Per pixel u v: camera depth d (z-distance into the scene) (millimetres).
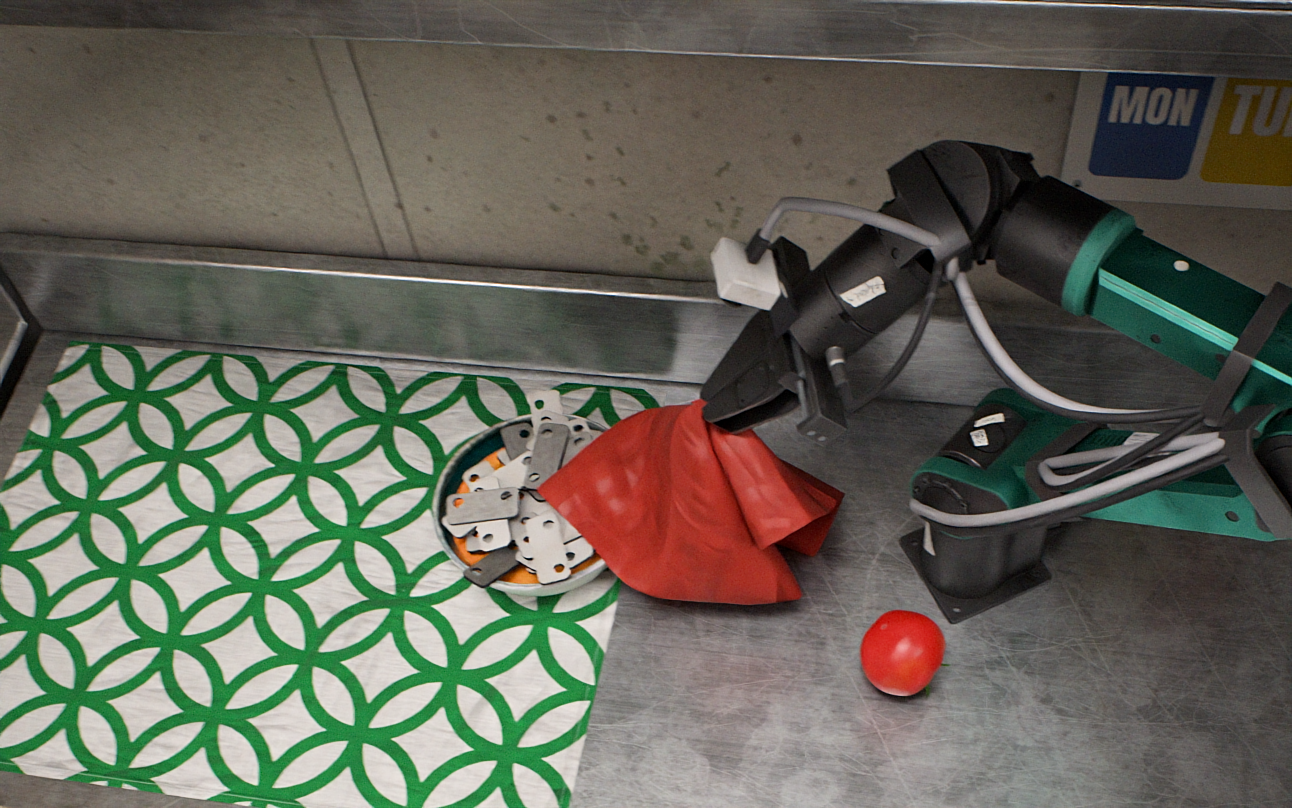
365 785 1076
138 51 1044
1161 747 1026
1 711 1138
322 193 1135
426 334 1223
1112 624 1074
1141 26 565
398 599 1148
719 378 950
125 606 1172
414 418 1229
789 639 1096
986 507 955
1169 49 571
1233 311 748
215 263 1197
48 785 1105
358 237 1171
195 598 1168
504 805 1057
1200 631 1064
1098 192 989
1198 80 900
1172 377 1102
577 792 1057
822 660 1085
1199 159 951
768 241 834
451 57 997
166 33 1025
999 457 958
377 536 1178
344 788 1077
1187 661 1054
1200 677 1047
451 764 1077
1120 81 911
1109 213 769
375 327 1228
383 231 1160
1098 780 1020
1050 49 581
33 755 1117
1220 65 573
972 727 1048
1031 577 1094
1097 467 815
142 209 1190
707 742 1064
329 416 1240
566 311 1165
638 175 1058
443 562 1160
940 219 786
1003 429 975
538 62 987
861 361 1152
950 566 1062
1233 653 1053
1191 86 905
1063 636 1074
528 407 1222
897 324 1108
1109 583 1090
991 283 1086
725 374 945
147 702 1128
